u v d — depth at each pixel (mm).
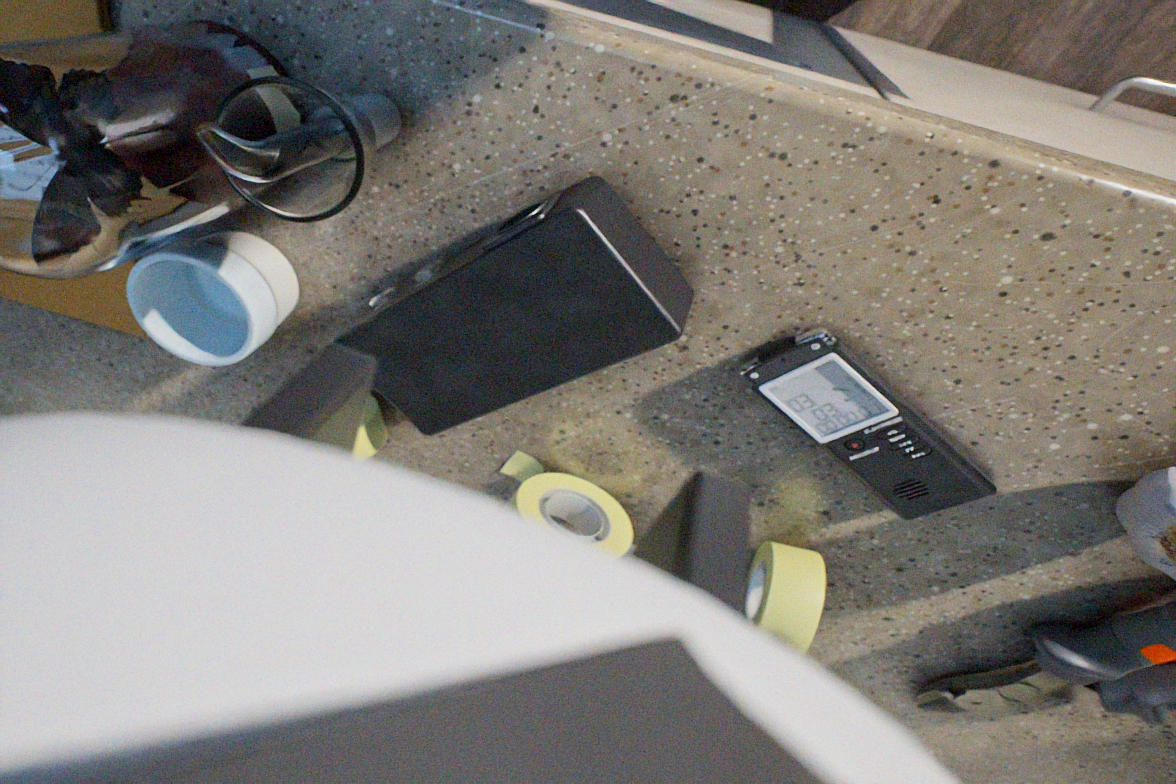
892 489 278
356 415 66
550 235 233
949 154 216
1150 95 860
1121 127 528
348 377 60
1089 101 704
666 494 332
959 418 264
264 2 259
